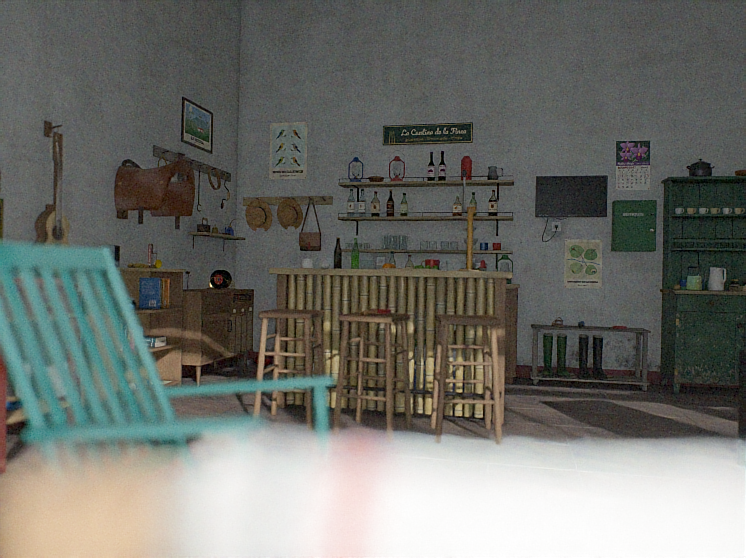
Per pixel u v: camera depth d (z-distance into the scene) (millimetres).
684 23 5267
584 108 5465
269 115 6180
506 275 3750
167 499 308
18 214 3448
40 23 3568
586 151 5460
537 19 5563
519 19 5601
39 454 2972
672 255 5275
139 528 289
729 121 5181
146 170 4177
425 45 5807
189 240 5346
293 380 1631
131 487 283
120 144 4359
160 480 307
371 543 259
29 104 3506
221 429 1130
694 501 247
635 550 238
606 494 256
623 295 5382
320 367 3870
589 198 5332
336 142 6011
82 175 3972
